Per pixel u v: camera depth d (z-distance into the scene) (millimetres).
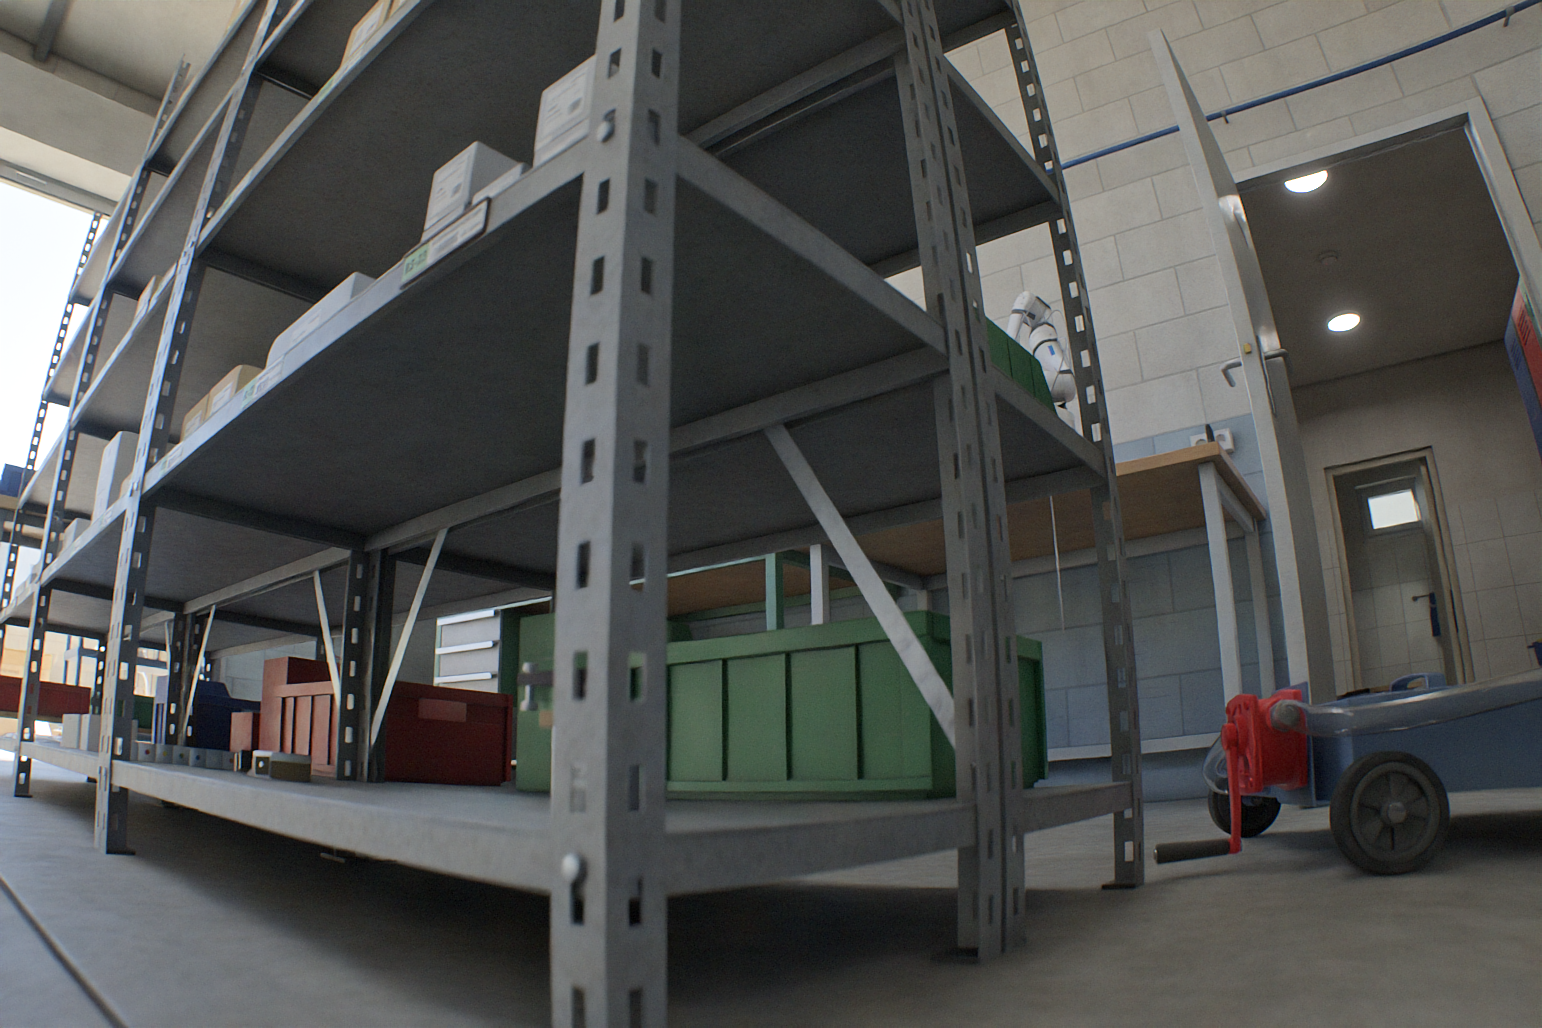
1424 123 2403
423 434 971
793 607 3787
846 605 3619
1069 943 648
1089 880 1010
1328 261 4298
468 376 831
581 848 384
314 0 1212
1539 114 2205
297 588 1793
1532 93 2226
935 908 898
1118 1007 447
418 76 934
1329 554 5667
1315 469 5844
